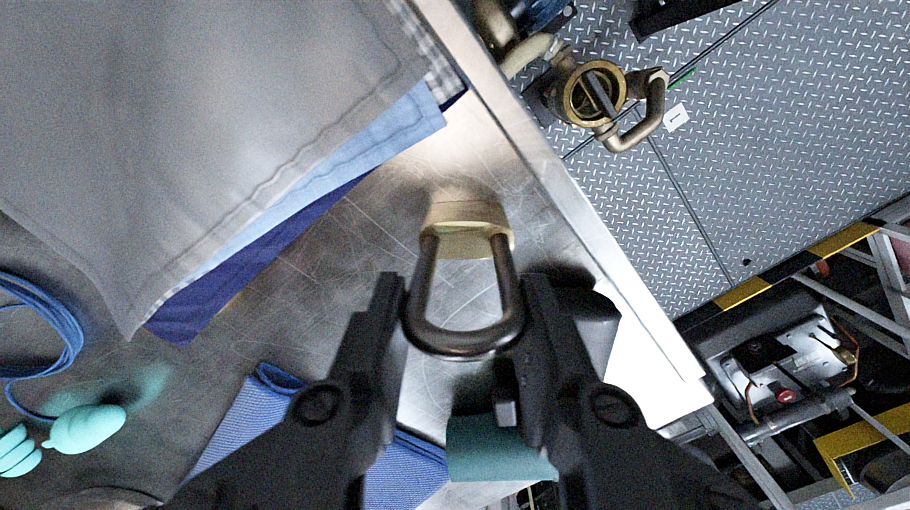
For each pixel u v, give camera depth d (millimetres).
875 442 1394
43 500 294
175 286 168
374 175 171
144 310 175
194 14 128
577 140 992
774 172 1014
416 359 219
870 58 890
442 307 202
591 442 61
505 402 200
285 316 208
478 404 234
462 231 142
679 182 1034
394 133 159
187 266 166
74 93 154
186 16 129
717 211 1067
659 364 215
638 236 1108
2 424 255
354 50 145
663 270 1156
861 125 955
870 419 1430
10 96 156
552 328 83
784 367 1304
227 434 239
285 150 157
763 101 938
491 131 161
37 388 239
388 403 81
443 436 248
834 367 1396
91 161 166
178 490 58
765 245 1109
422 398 233
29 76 152
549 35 627
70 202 177
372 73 148
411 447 246
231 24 131
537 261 188
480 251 145
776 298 1380
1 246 194
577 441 69
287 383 228
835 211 1057
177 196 155
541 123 968
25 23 141
